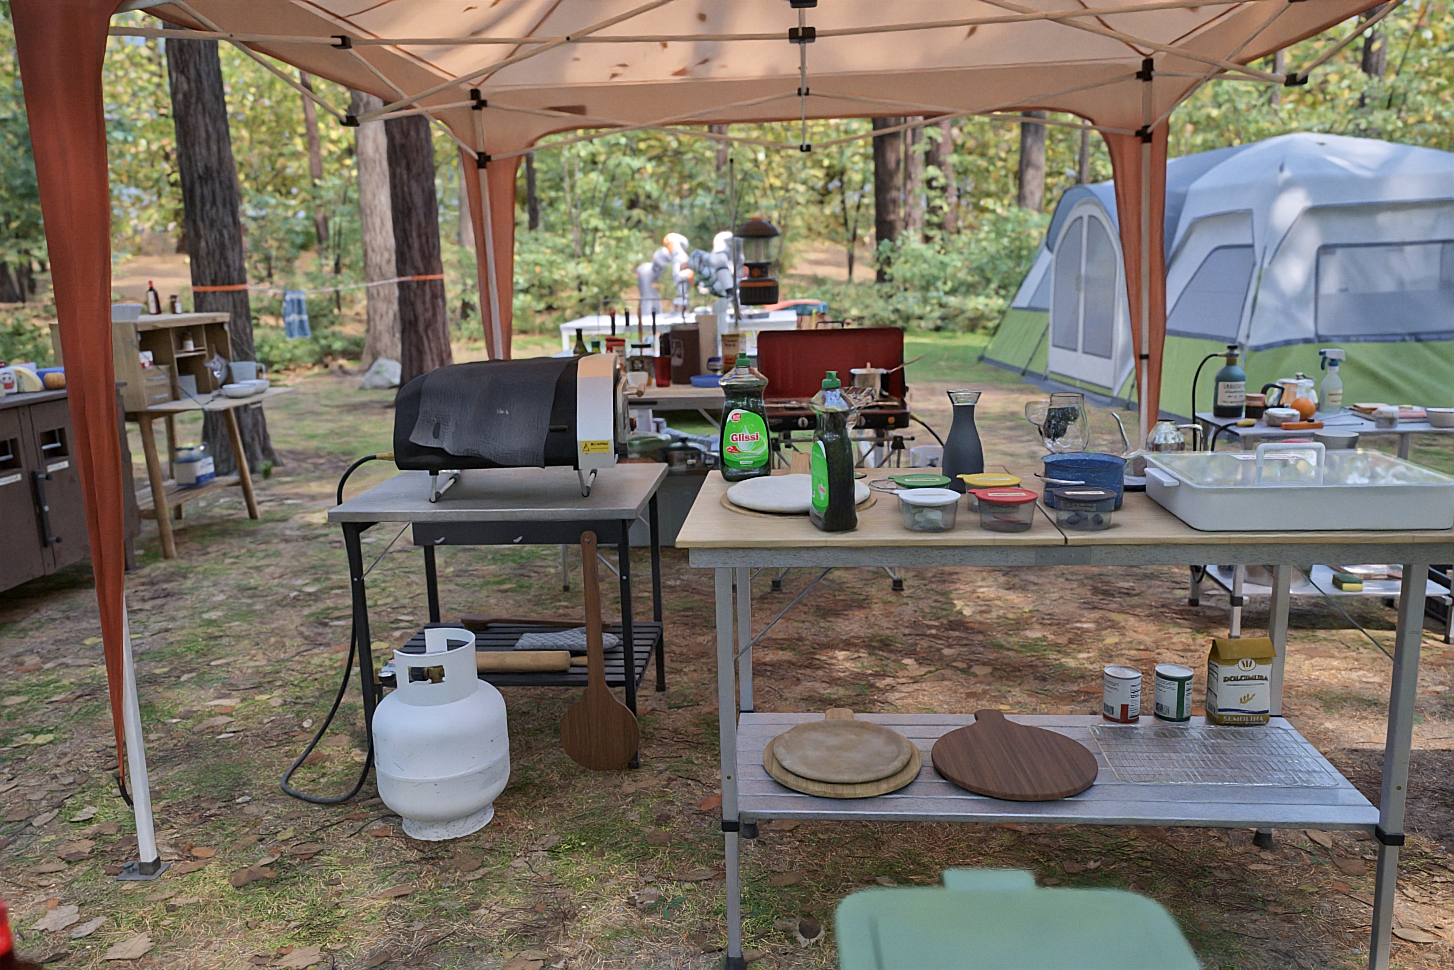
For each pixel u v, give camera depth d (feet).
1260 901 7.458
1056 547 6.025
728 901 6.755
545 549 17.039
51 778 9.826
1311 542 5.857
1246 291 25.953
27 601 15.153
